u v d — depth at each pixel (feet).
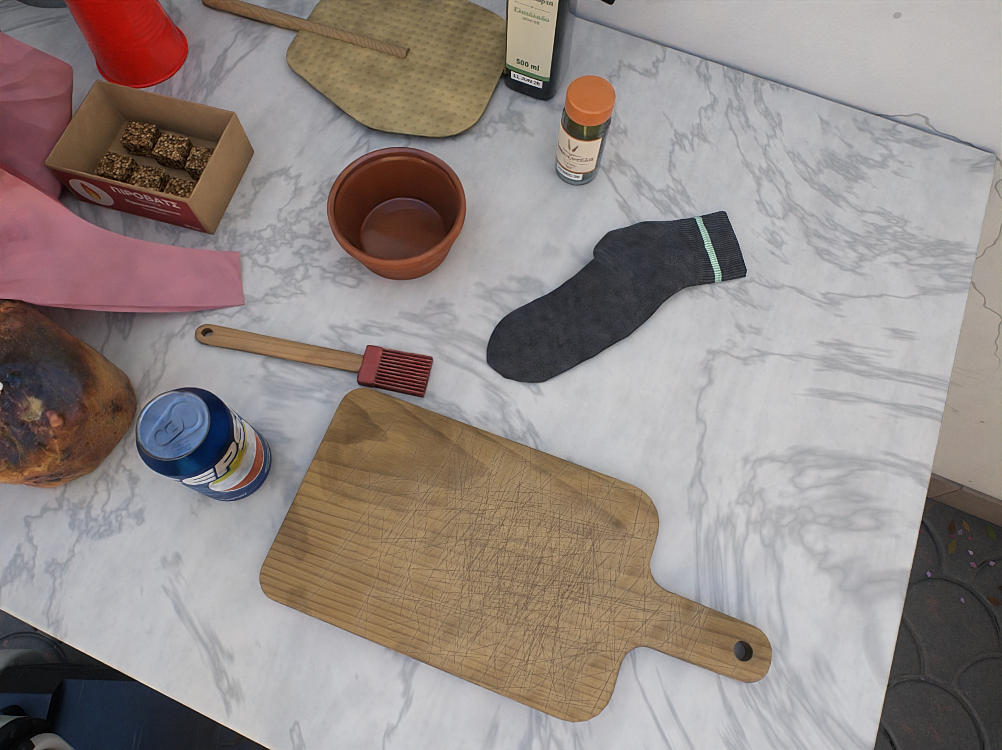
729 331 1.976
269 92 2.275
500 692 1.587
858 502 1.802
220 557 1.740
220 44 2.347
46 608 1.693
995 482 4.144
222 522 1.771
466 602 1.656
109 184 1.949
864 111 2.291
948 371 1.937
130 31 2.116
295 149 2.193
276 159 2.179
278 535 1.710
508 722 1.610
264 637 1.673
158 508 1.782
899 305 2.010
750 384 1.918
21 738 2.410
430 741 1.595
